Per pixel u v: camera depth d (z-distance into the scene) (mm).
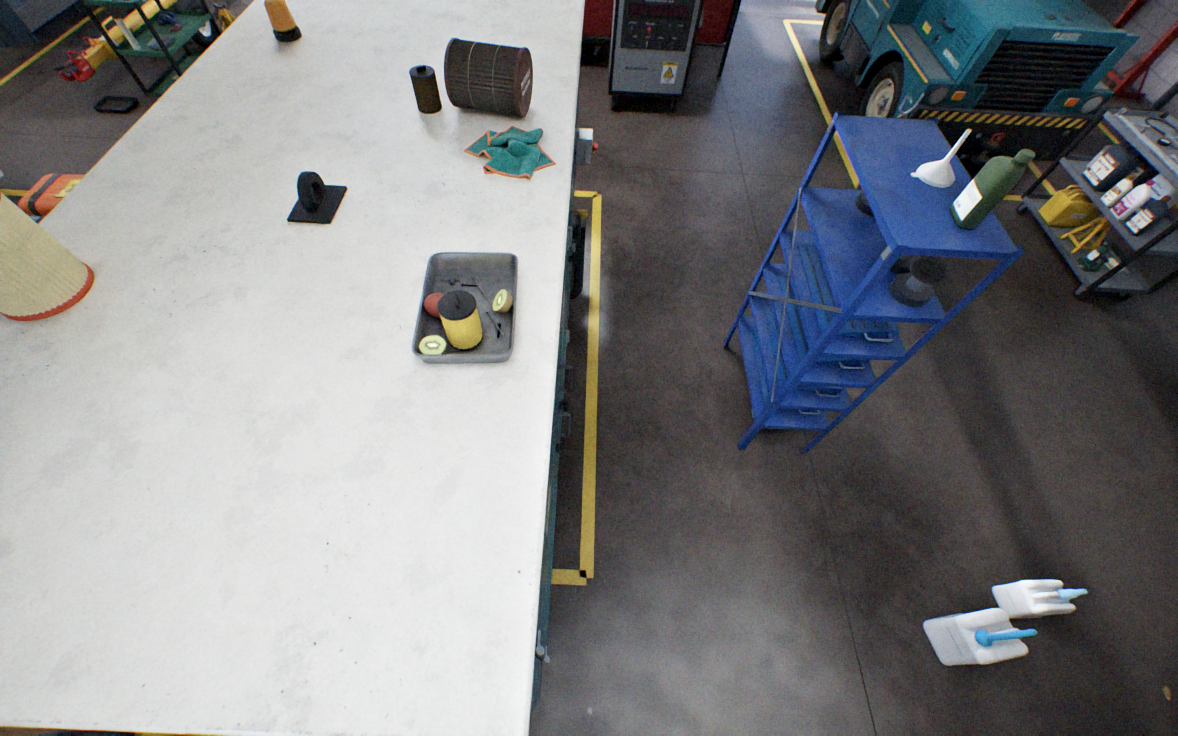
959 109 3679
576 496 2565
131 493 901
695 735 2026
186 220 1303
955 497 2639
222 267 1216
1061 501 2649
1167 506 2656
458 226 1330
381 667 766
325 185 1388
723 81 5016
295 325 1126
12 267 1016
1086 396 3033
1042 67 3431
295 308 1153
